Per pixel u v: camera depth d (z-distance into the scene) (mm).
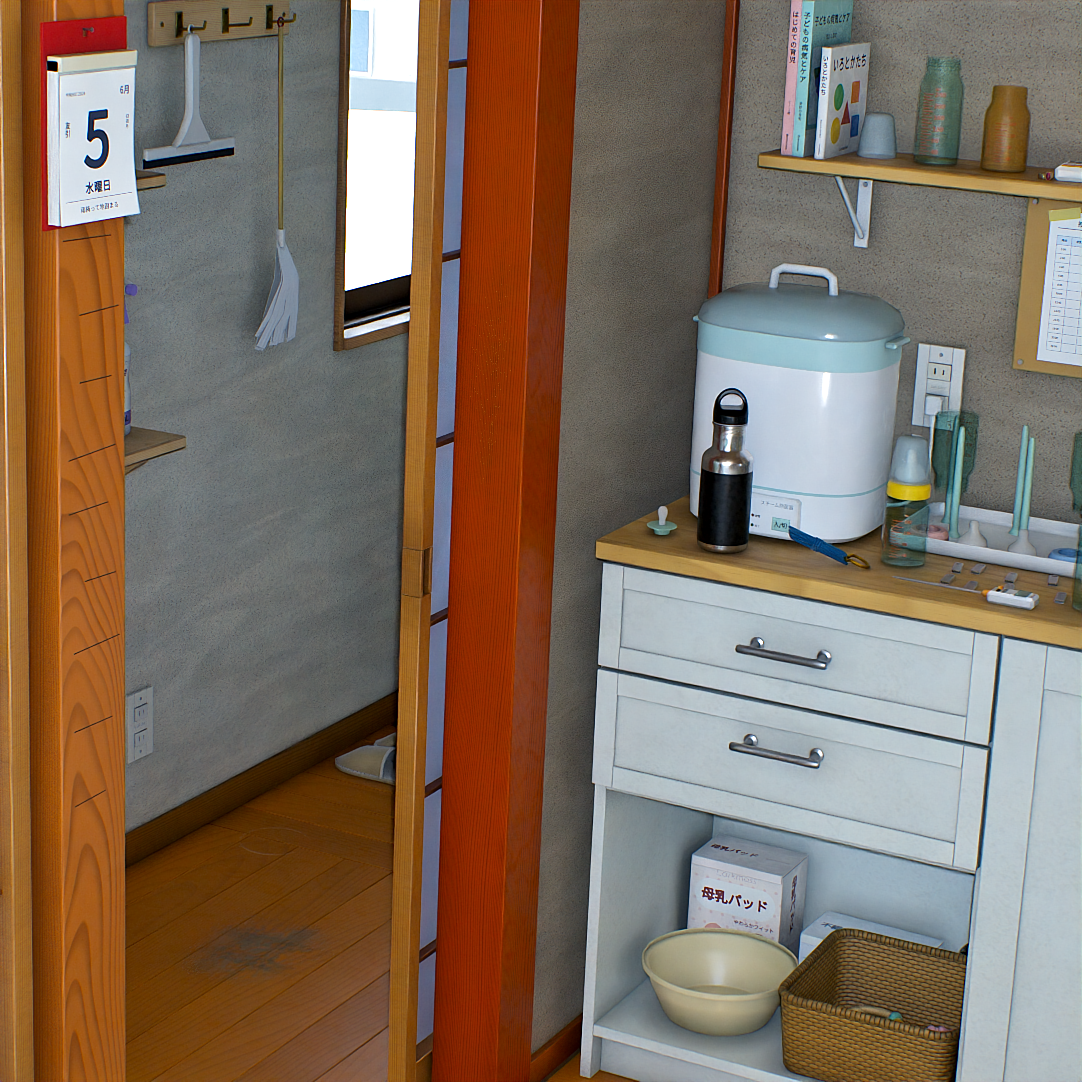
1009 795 3286
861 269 3690
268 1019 3854
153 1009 3870
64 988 2595
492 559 3368
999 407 3639
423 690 3410
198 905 4243
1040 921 3310
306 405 4654
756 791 3463
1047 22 3484
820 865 3912
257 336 4405
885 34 3595
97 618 2539
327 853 4476
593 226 3416
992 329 3618
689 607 3448
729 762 3473
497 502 3344
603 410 3539
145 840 4410
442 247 3258
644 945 3817
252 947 4095
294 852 4474
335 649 4893
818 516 3475
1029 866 3300
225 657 4553
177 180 4186
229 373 4415
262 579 4619
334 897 4297
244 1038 3792
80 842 2577
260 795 4724
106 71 2378
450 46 3250
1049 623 3202
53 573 2477
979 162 3532
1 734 2485
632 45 3430
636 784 3545
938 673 3299
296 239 4533
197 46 4090
